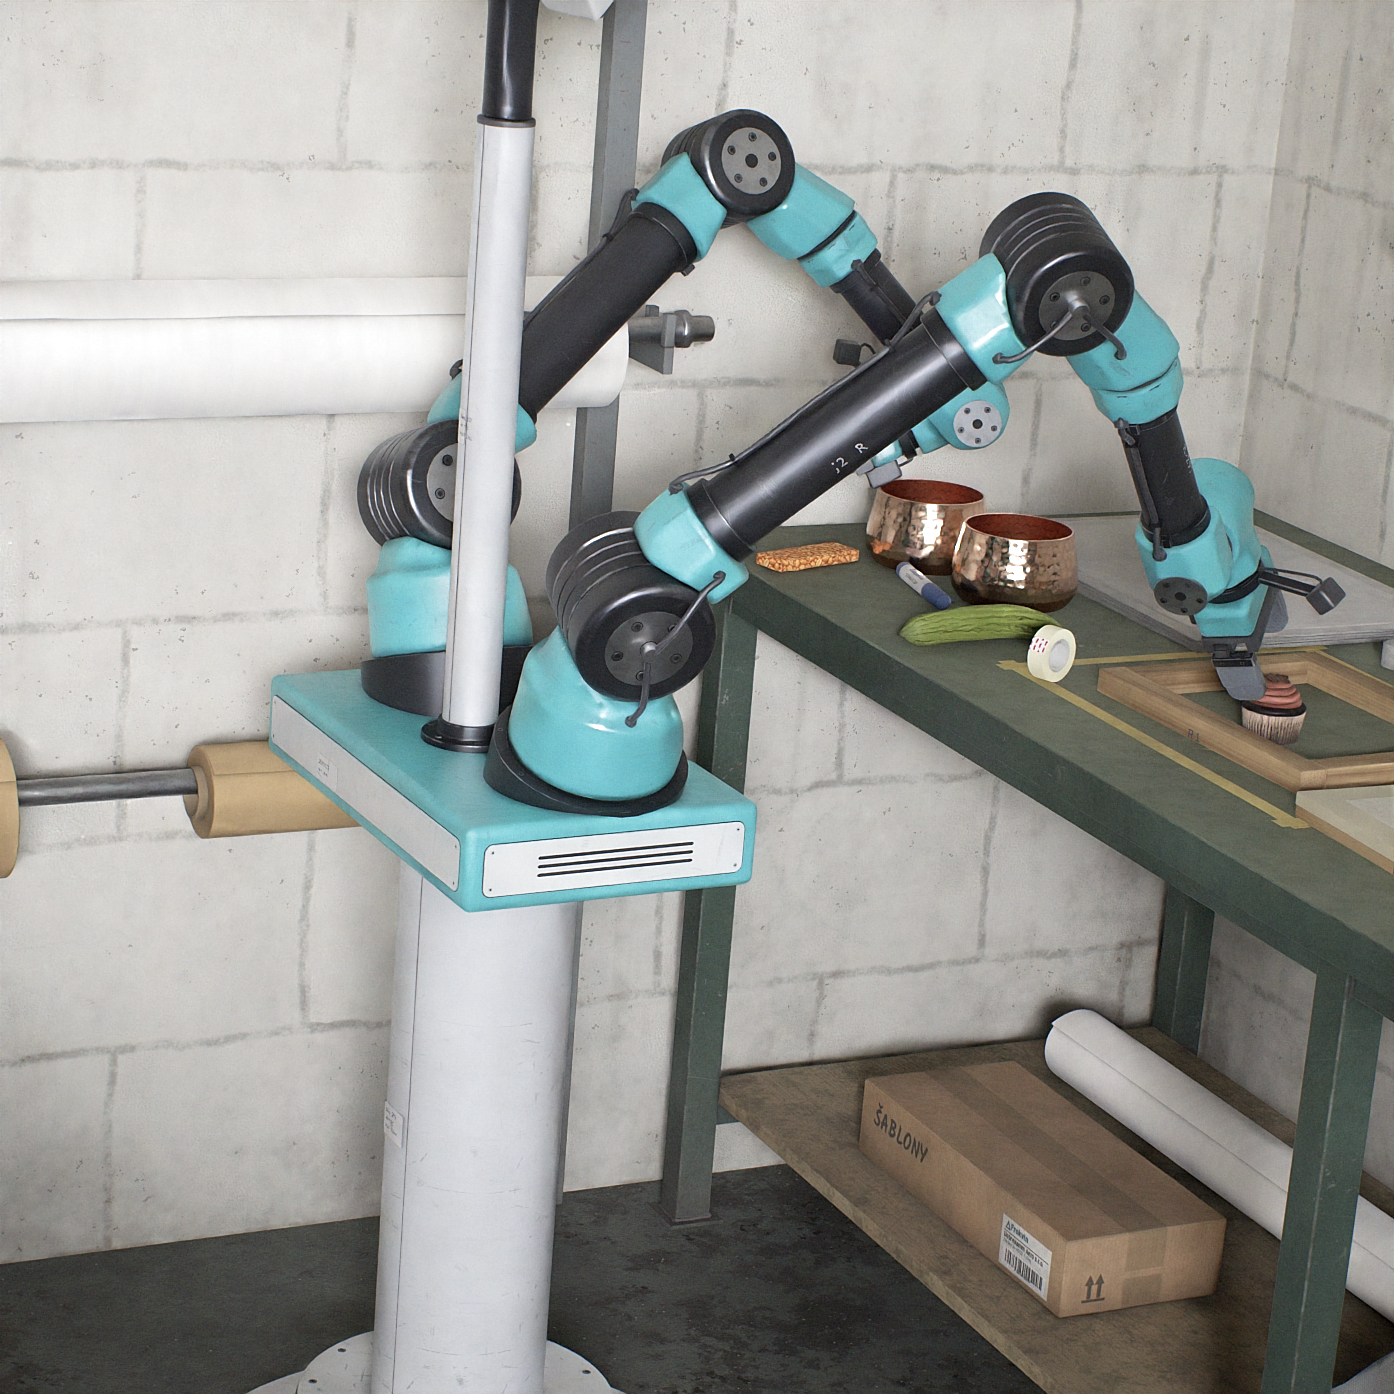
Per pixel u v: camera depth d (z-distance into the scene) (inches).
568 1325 162.31
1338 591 134.64
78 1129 163.47
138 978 162.56
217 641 159.42
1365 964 120.66
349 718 136.41
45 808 158.23
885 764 176.52
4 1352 155.83
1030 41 168.23
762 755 173.33
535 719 127.54
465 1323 139.07
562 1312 163.48
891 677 148.48
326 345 147.78
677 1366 159.37
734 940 175.73
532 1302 140.36
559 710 126.69
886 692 152.05
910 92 166.30
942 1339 163.84
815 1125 168.87
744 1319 164.22
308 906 165.19
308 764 138.03
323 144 154.81
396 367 149.35
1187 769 136.74
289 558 159.75
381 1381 141.52
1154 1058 170.37
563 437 163.81
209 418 156.22
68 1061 162.27
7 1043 160.72
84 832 159.35
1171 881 133.56
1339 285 172.00
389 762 131.83
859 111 165.45
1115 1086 170.04
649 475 166.27
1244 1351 150.05
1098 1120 172.01
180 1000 163.78
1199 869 129.16
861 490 171.39
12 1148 162.33
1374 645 155.76
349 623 161.92
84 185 150.82
